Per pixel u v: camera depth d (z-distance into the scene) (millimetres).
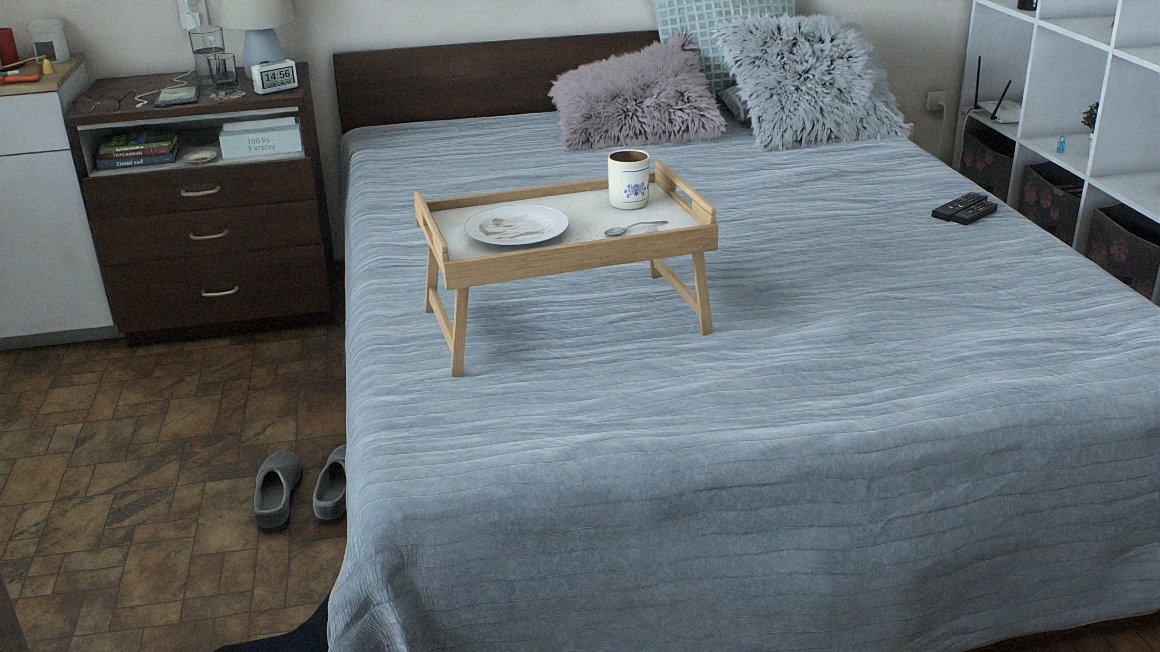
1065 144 3302
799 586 1735
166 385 2981
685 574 1720
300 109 2922
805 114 2980
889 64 3609
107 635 2112
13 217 2951
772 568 1726
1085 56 3280
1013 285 2196
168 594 2217
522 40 3311
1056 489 1806
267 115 3277
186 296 3083
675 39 3293
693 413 1811
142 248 2995
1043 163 3406
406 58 3270
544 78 3377
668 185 2126
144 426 2795
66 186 2941
